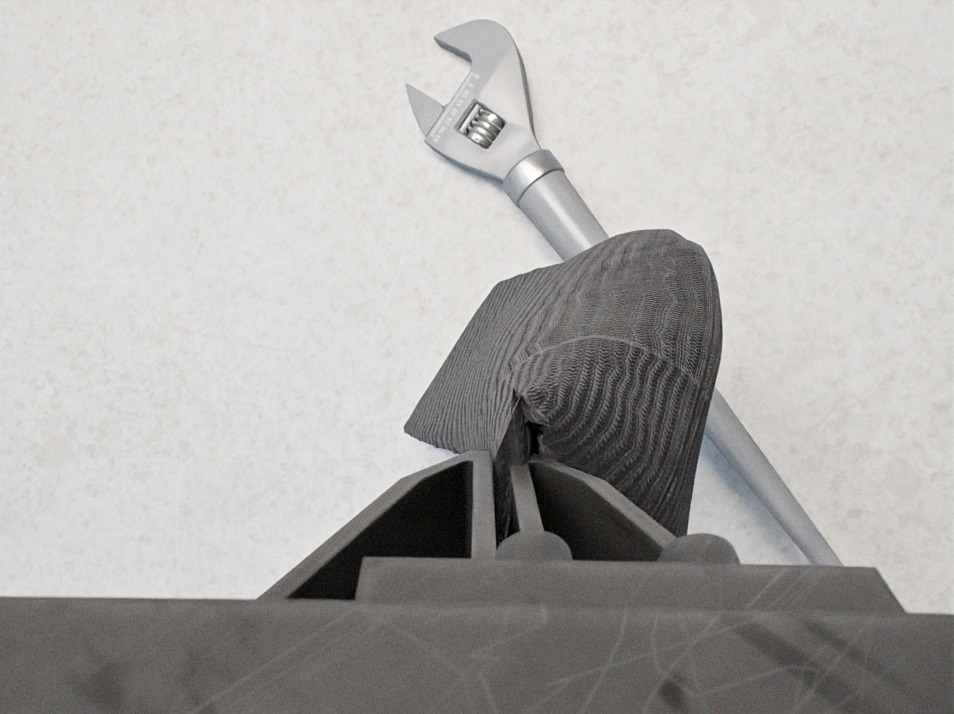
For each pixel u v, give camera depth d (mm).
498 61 295
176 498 340
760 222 289
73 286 351
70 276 351
